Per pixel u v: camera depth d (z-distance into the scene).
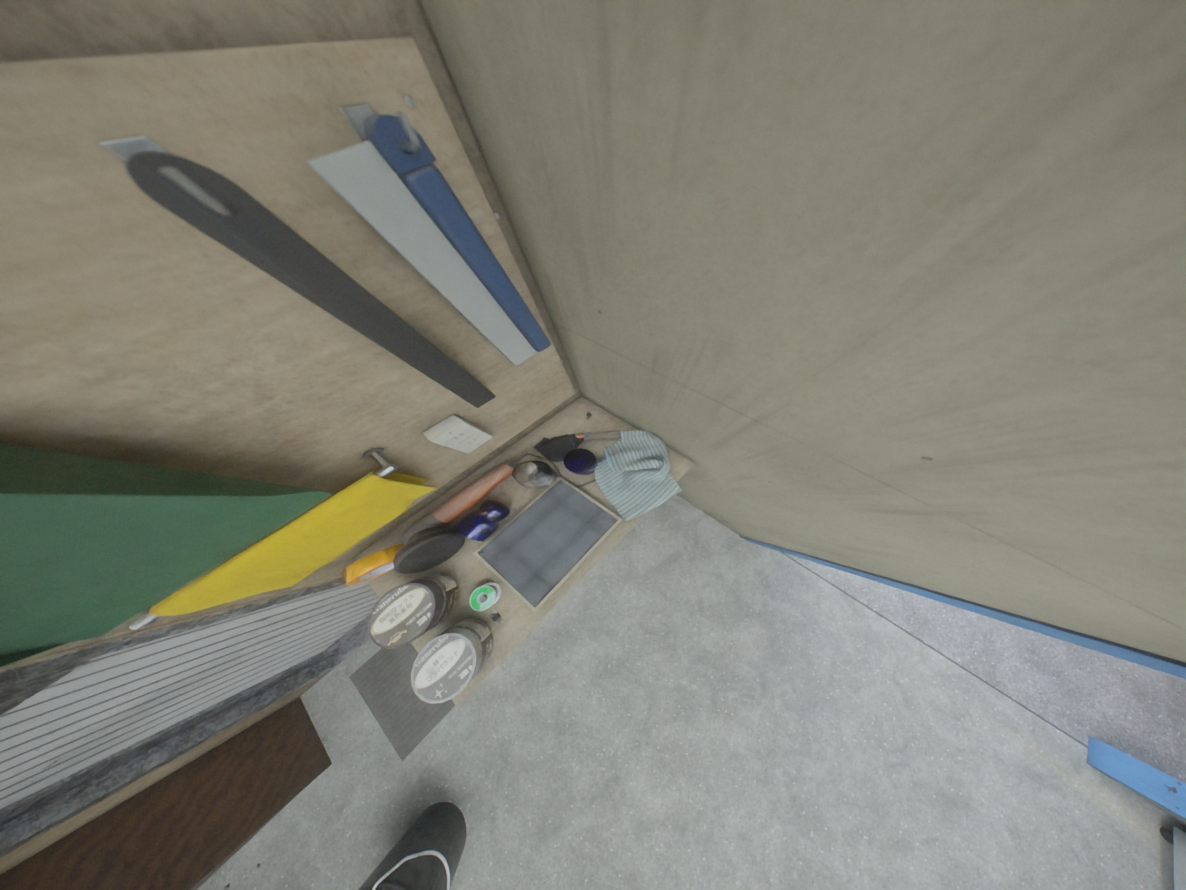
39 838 0.551
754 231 0.178
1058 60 0.086
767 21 0.111
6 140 0.129
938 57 0.096
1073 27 0.081
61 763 0.519
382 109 0.197
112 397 0.206
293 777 0.873
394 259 0.265
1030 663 1.045
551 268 0.356
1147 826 0.835
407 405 0.401
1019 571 0.303
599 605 1.185
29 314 0.162
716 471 0.671
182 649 0.527
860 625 1.123
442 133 0.227
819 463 0.363
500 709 1.014
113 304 0.178
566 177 0.228
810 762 0.923
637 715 0.996
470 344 0.401
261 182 0.184
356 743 0.976
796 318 0.211
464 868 0.825
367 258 0.251
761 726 0.972
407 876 0.701
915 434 0.234
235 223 0.152
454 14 0.176
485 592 0.542
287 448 0.324
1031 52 0.087
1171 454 0.147
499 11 0.161
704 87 0.137
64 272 0.160
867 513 0.398
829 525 0.525
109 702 0.496
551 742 0.964
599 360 0.523
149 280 0.181
